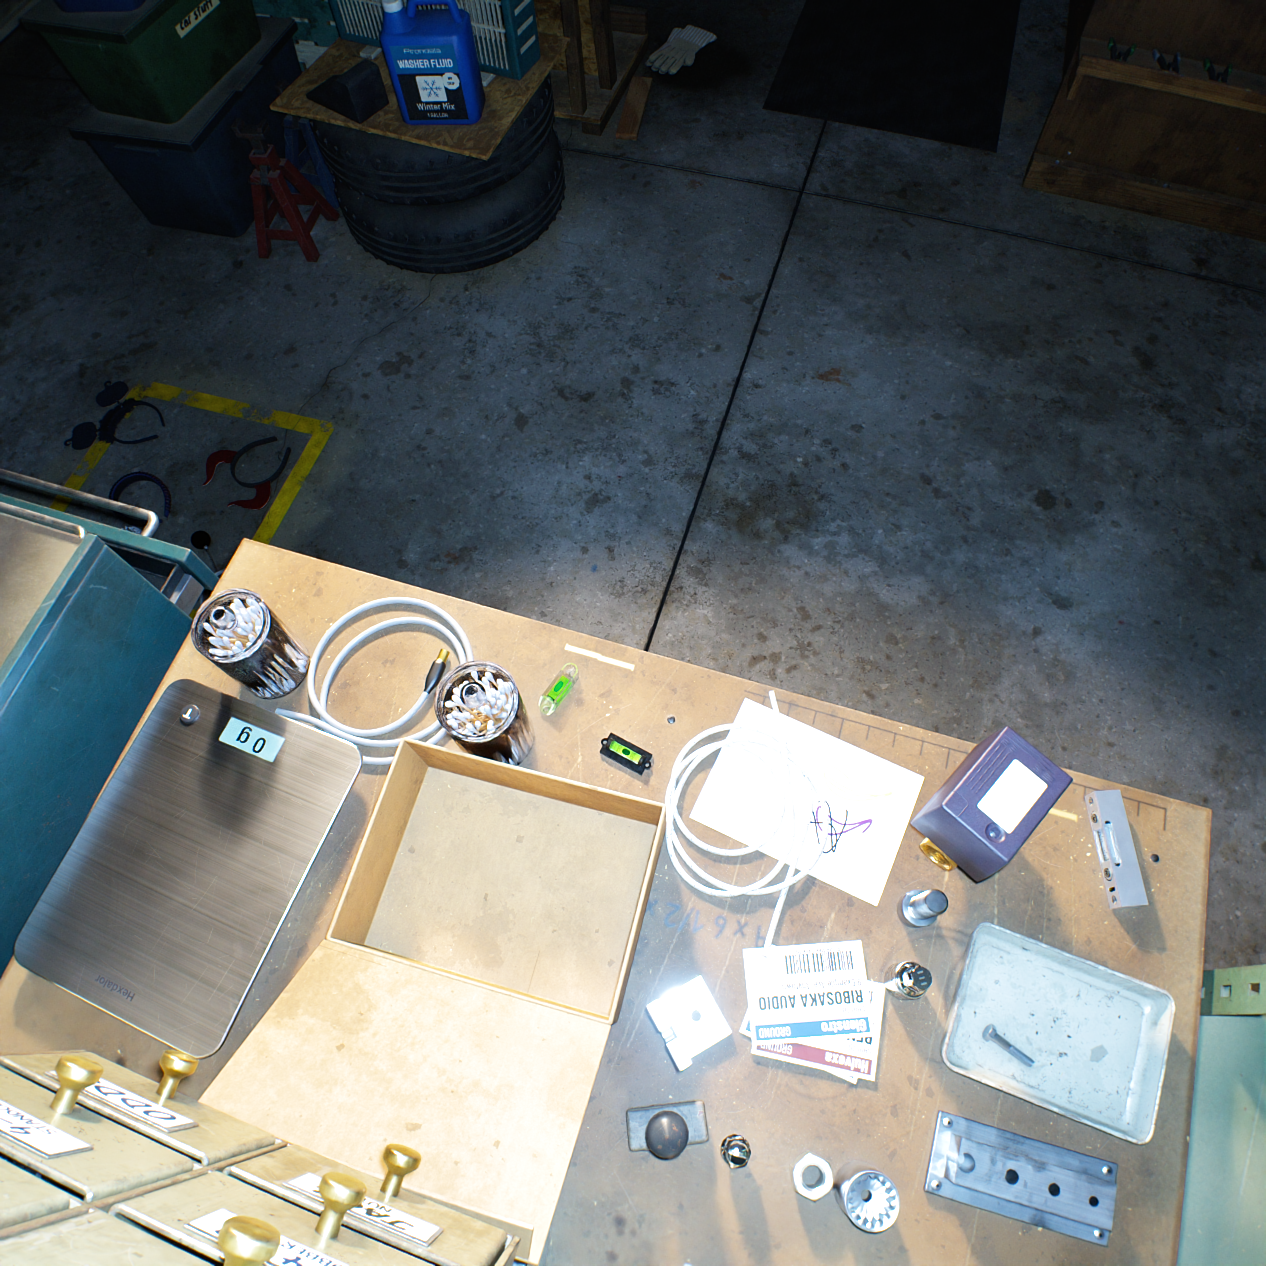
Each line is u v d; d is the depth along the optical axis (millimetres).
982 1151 601
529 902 718
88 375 2143
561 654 820
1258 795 1579
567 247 2272
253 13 2139
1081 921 698
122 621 801
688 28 2657
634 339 2120
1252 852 1534
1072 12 2547
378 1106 511
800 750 770
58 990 699
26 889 762
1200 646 1716
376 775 774
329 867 739
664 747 777
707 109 2517
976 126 2450
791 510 1888
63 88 2730
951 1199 610
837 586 1803
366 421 2037
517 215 2125
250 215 2346
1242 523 1839
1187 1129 627
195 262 2309
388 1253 333
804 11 2738
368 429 2027
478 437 2004
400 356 2123
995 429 1967
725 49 2653
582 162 2425
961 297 2151
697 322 2138
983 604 1774
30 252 2366
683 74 2599
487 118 1918
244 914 696
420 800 758
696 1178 628
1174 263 2190
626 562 1845
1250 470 1899
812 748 771
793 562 1832
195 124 2052
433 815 752
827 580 1810
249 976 675
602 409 2027
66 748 771
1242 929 1476
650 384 2056
